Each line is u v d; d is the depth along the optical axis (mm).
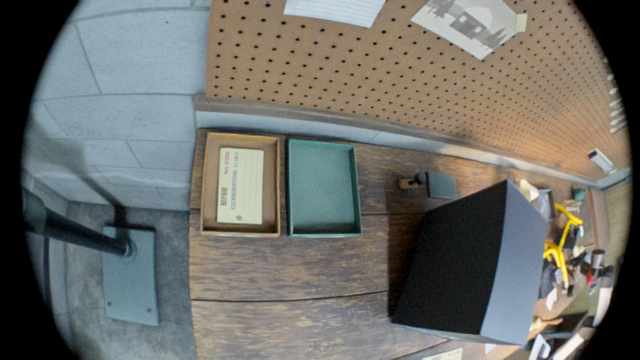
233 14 279
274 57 368
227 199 520
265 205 552
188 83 416
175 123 532
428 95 473
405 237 650
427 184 717
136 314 1002
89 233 639
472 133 622
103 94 380
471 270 431
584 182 1328
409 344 569
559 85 390
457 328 381
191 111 499
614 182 1503
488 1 248
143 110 463
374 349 539
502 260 387
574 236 853
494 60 362
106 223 1111
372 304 571
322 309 532
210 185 523
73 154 570
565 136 616
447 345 601
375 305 573
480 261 422
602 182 1417
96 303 951
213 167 536
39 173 643
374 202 648
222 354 434
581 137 614
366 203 640
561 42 277
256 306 490
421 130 593
